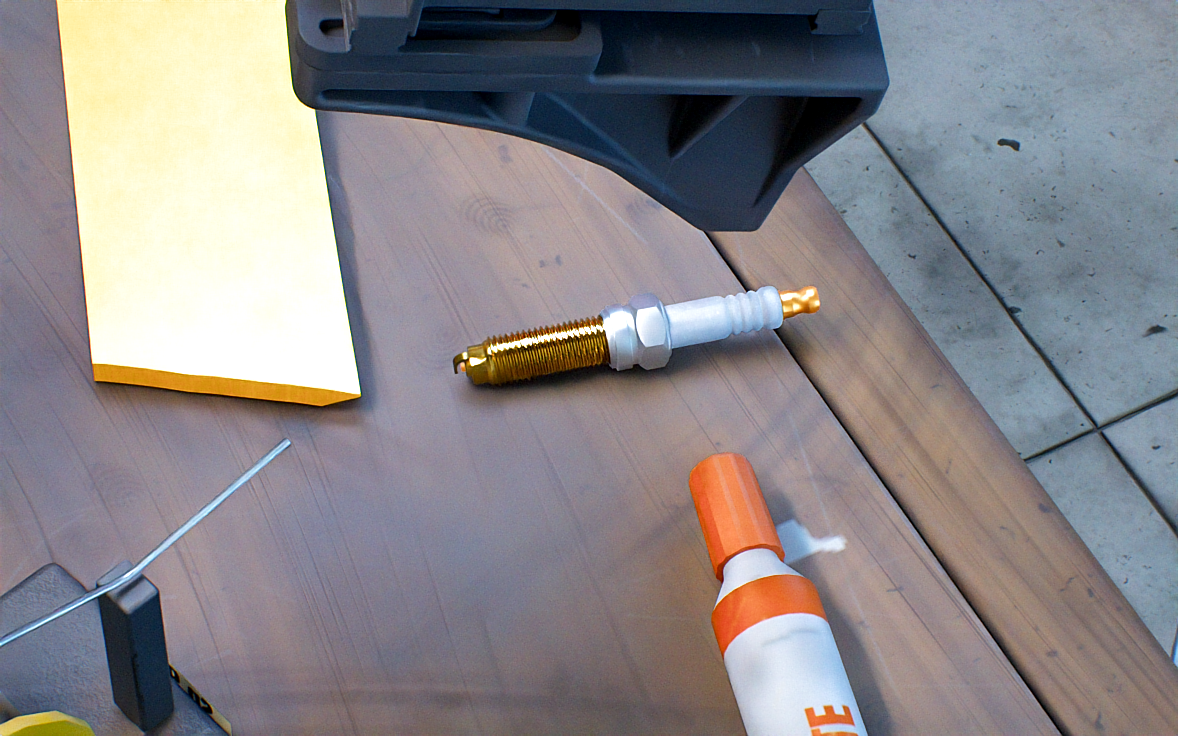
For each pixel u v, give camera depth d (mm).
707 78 546
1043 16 1973
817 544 670
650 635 656
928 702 648
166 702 627
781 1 536
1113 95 1936
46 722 563
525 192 725
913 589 664
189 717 632
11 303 702
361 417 686
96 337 687
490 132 735
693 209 615
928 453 685
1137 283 1851
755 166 604
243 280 698
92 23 741
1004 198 1885
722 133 593
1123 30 1968
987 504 678
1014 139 1913
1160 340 1826
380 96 542
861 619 660
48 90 738
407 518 671
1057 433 1786
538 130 565
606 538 670
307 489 675
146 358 684
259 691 645
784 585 639
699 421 688
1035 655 656
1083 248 1865
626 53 545
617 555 667
